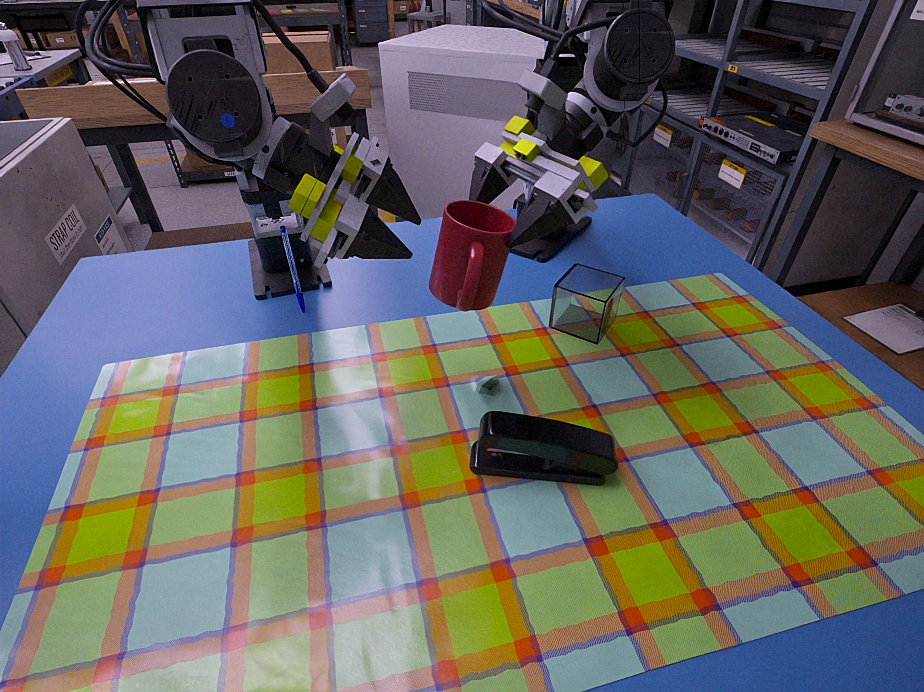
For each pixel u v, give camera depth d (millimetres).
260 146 420
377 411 646
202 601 464
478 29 2469
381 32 7314
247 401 661
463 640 437
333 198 461
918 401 653
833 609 454
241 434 618
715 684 411
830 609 454
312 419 636
